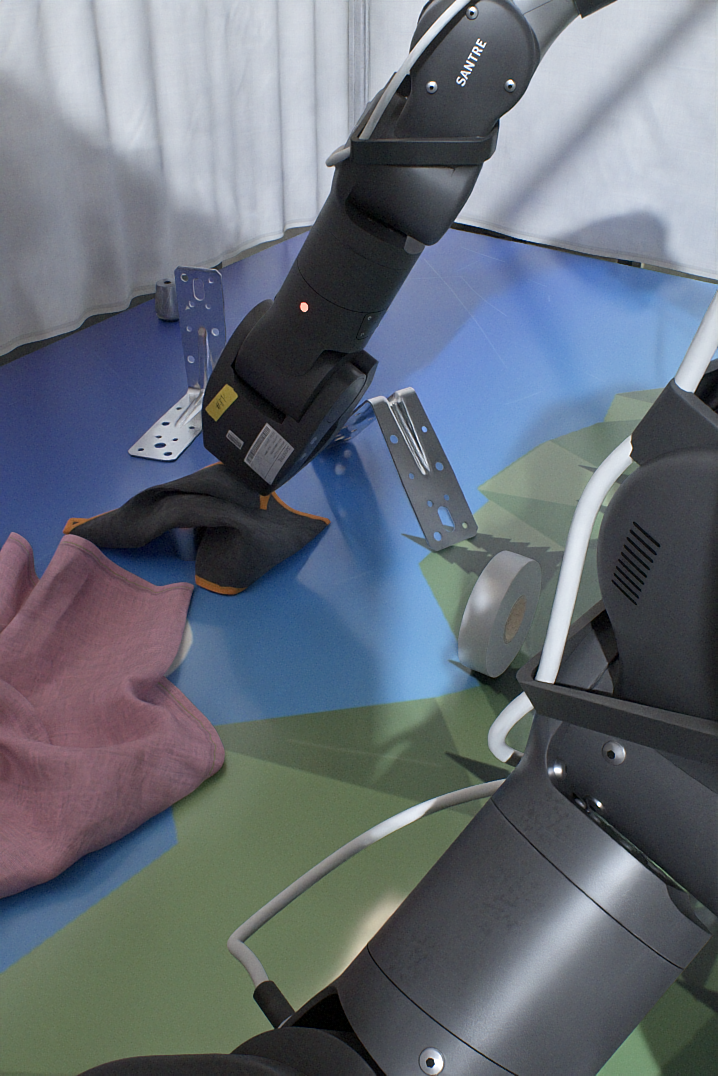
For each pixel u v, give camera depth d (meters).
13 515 0.772
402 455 0.739
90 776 0.510
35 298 1.024
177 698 0.603
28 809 0.528
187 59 1.088
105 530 0.717
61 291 1.041
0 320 1.002
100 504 0.785
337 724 0.588
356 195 0.558
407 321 1.088
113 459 0.843
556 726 0.250
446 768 0.559
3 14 0.881
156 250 1.136
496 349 1.027
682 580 0.199
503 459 0.842
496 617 0.576
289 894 0.331
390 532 0.752
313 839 0.519
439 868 0.261
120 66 1.016
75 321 1.069
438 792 0.545
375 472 0.825
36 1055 0.423
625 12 1.111
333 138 1.355
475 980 0.234
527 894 0.237
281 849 0.514
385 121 0.534
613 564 0.216
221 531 0.699
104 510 0.778
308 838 0.519
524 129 1.247
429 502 0.787
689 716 0.215
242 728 0.585
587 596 0.688
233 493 0.715
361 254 0.572
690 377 0.192
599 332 1.065
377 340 1.046
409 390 0.757
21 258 0.996
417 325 1.079
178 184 1.150
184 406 0.918
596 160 1.211
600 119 1.184
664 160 1.172
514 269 1.225
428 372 0.982
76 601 0.638
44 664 0.612
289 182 1.325
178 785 0.534
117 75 1.020
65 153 1.001
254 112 1.214
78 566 0.637
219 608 0.677
